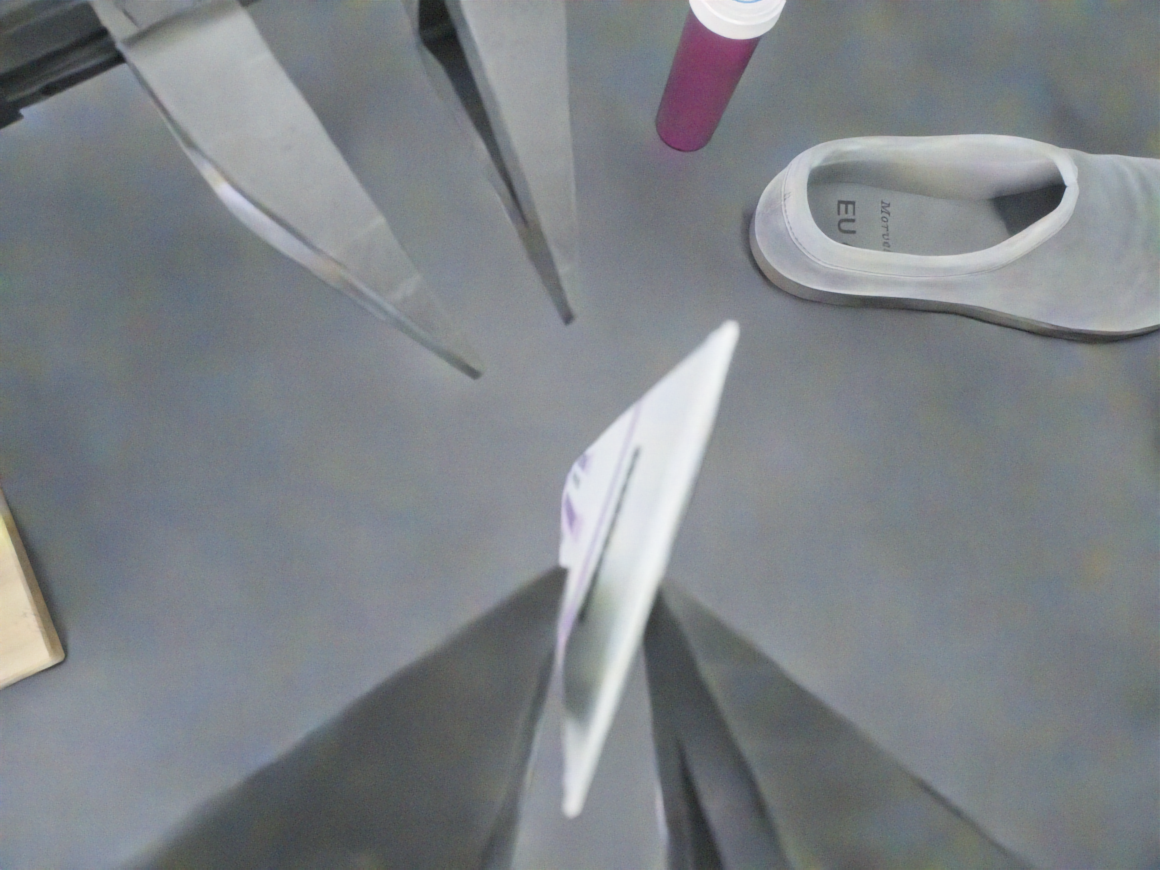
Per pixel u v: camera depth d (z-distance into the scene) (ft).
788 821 0.199
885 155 1.511
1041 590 1.513
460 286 1.534
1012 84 1.768
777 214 1.479
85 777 1.284
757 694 0.254
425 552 1.416
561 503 1.460
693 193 1.629
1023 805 1.421
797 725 0.240
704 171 1.643
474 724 0.221
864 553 1.495
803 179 1.446
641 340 1.546
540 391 1.503
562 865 1.325
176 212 1.511
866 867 0.186
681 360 1.545
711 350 0.266
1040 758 1.442
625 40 1.695
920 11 1.788
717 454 1.510
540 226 0.558
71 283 1.461
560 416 1.496
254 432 1.433
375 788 0.190
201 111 0.470
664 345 1.549
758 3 1.284
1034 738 1.449
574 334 1.535
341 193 0.507
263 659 1.350
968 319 1.627
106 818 1.274
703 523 1.478
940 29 1.782
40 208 1.486
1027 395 1.602
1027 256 1.440
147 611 1.349
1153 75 1.813
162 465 1.405
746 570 1.466
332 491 1.424
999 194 1.629
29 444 1.390
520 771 0.242
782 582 1.468
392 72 1.623
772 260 1.522
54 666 1.316
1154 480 1.588
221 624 1.356
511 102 0.530
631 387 1.523
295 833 0.173
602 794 1.355
